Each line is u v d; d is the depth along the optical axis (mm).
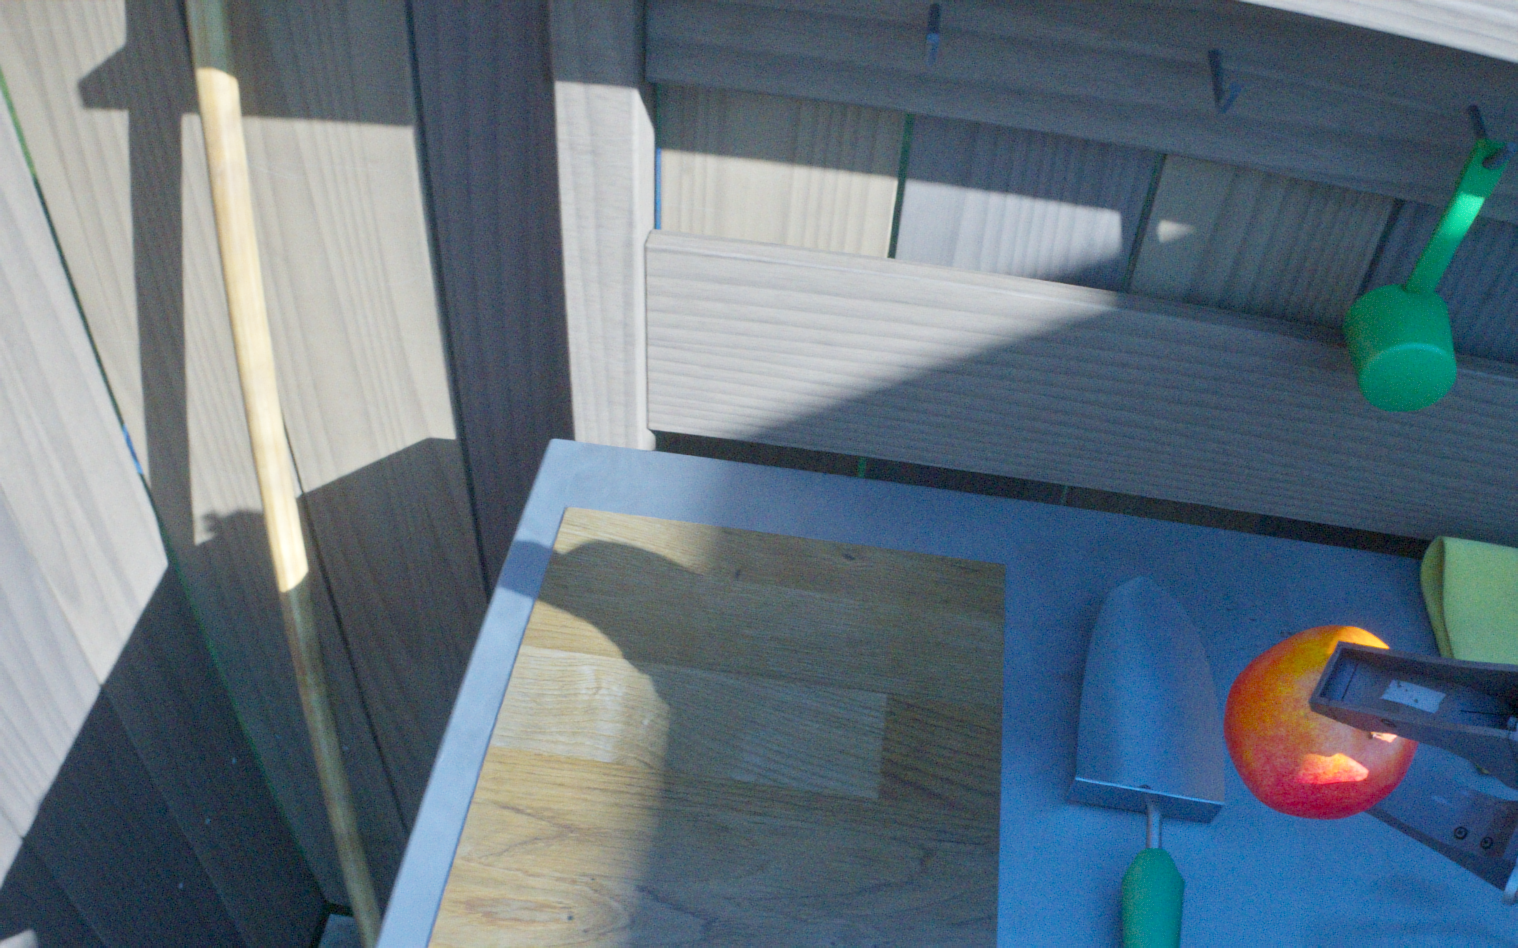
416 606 1053
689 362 781
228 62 644
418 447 918
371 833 1346
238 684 1162
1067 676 730
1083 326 739
